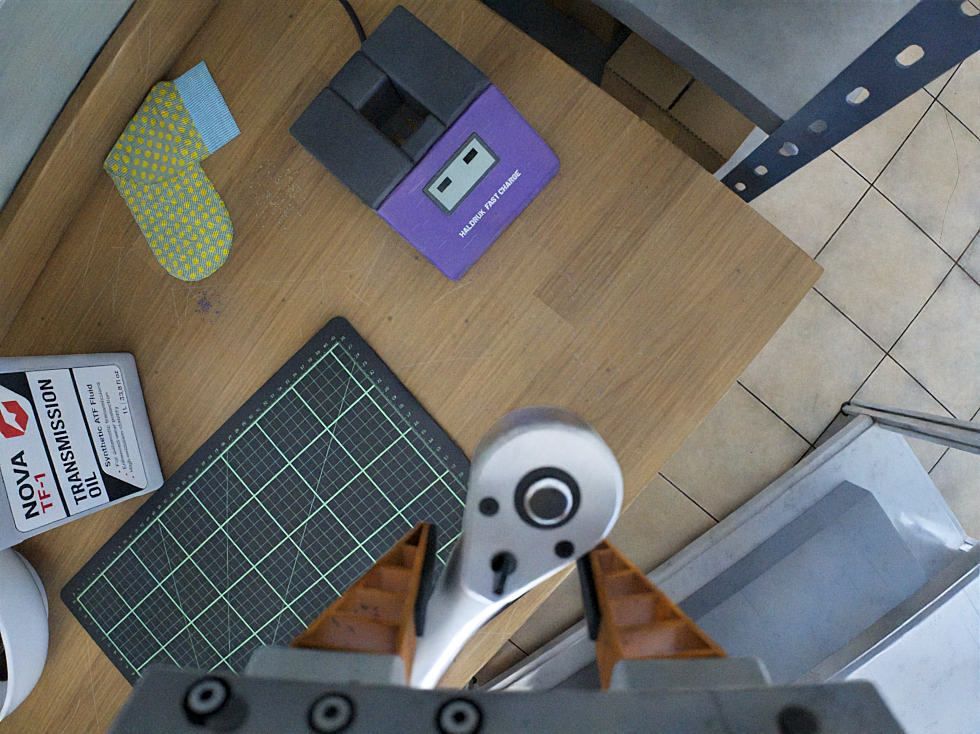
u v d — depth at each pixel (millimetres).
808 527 1090
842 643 1061
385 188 393
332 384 476
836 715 72
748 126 576
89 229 497
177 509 500
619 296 451
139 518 506
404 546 138
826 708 74
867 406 1171
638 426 457
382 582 132
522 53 446
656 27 374
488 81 383
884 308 1244
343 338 473
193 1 445
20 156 428
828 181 1239
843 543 1049
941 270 1222
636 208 445
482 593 129
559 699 77
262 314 484
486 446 126
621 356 454
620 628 111
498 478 124
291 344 483
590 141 445
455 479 471
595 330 455
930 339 1236
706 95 578
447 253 424
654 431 456
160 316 494
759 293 440
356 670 97
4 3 333
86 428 421
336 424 478
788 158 393
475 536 126
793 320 1269
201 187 478
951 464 1248
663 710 75
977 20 195
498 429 131
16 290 491
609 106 442
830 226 1246
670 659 100
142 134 474
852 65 271
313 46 463
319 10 461
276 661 98
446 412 472
